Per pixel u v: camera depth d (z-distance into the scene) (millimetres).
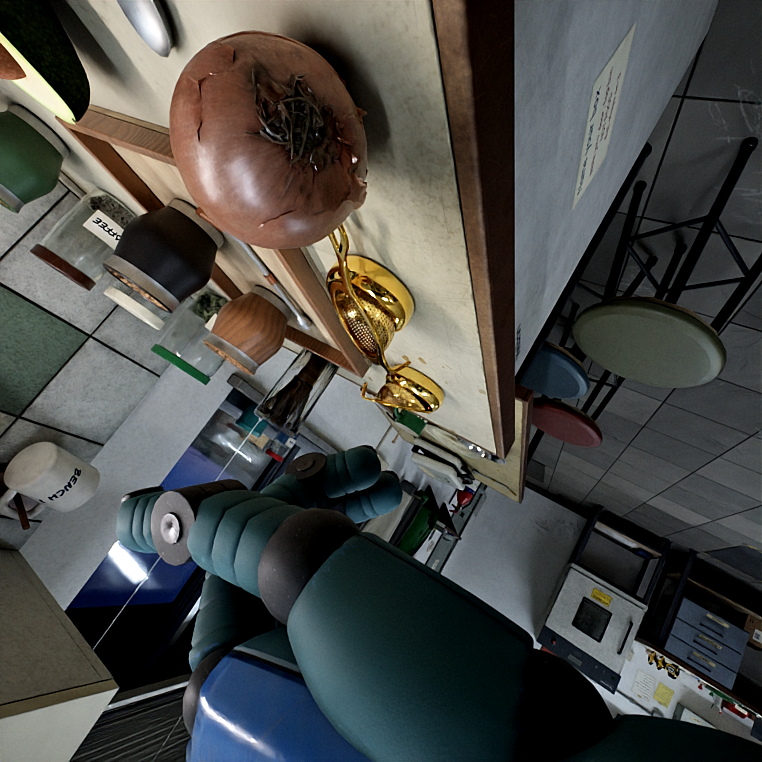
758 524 2454
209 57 136
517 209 314
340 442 1496
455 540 4513
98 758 986
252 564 82
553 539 4453
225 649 84
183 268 362
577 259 591
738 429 1777
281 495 127
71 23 241
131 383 747
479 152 165
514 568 4431
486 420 459
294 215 154
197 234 369
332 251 309
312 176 148
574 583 3716
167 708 1146
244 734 66
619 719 64
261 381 1034
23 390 614
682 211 1103
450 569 4587
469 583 4480
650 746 52
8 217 524
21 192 418
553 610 3671
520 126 260
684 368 890
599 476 3277
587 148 403
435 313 303
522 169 291
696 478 2385
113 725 973
